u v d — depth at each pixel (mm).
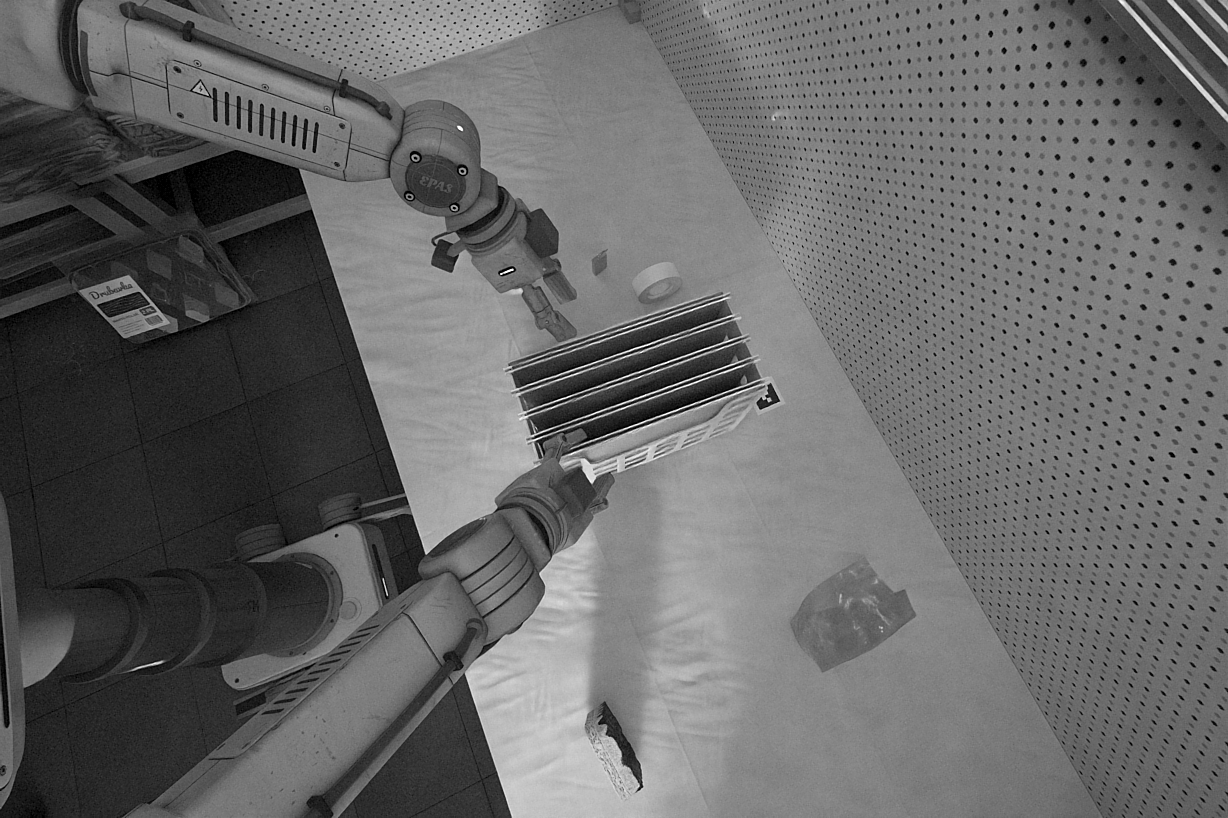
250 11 953
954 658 873
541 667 853
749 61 899
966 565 887
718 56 984
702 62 1046
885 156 700
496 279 560
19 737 510
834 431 974
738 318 762
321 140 434
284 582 1013
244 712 1211
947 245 663
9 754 491
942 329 727
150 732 1427
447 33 1135
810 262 967
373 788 1405
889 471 956
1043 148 511
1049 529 690
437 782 1412
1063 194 510
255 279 1801
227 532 1573
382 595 1185
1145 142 434
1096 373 549
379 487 1620
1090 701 743
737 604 887
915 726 844
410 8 1061
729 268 1061
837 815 808
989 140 558
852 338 937
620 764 727
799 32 760
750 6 839
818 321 1022
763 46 848
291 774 274
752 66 897
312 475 1625
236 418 1668
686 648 867
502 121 1145
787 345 1018
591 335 756
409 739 1438
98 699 1445
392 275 1038
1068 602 708
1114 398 542
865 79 681
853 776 822
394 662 330
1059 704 806
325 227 1063
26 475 1603
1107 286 506
